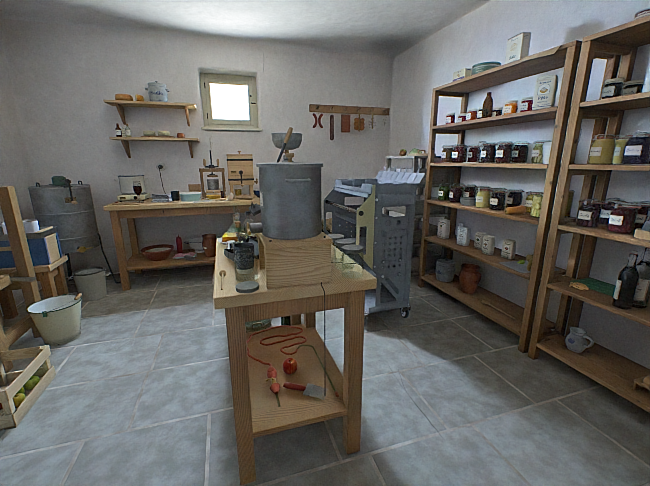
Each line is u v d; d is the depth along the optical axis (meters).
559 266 2.105
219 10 2.638
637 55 1.635
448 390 1.701
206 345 2.119
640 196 1.667
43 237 2.288
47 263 2.331
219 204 3.057
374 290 2.692
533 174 2.231
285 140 2.144
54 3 2.515
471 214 2.823
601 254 1.862
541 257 1.870
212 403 1.613
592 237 1.859
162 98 3.069
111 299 2.823
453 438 1.408
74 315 2.151
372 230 2.182
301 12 2.677
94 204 3.263
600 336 1.901
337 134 3.845
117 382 1.768
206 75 3.466
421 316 2.505
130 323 2.406
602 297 1.643
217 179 3.338
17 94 2.886
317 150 3.818
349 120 3.762
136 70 3.107
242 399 1.120
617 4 1.699
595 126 1.800
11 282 2.033
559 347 1.876
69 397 1.656
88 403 1.615
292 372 1.476
